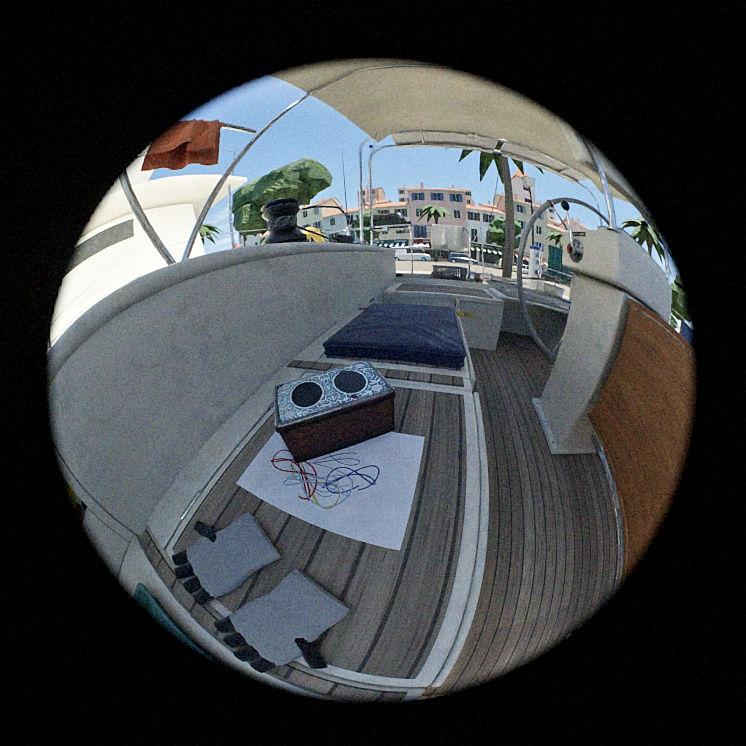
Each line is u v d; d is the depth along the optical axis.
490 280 1.910
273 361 0.513
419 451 0.286
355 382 0.301
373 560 0.161
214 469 0.264
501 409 0.898
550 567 0.247
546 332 1.467
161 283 0.175
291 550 0.167
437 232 1.818
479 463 0.264
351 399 0.269
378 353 0.520
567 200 0.312
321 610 0.099
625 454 0.200
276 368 0.528
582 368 0.498
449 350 0.463
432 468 0.259
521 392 0.987
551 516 0.404
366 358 0.537
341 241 0.851
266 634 0.055
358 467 0.271
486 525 0.180
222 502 0.208
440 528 0.186
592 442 0.522
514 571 0.300
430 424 0.329
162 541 0.116
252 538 0.161
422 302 1.411
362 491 0.239
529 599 0.185
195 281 0.249
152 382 0.199
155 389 0.206
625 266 0.156
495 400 0.959
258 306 0.427
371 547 0.175
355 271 0.935
